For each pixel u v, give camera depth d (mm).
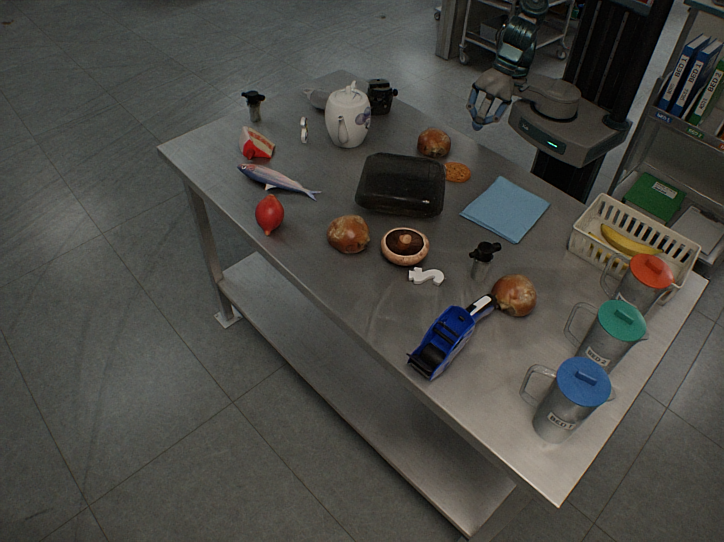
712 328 2122
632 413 1825
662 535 1511
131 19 4244
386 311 1066
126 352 1912
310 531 1502
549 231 1261
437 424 1520
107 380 1820
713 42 1890
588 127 1478
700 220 2329
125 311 2049
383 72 3610
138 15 4312
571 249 1205
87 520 1466
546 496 805
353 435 1738
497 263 1176
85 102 3214
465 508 1342
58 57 3697
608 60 1480
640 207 2317
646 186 2433
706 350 2037
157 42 3895
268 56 3735
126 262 2238
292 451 1684
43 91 3315
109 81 3423
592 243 1146
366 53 3826
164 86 3378
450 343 928
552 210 1319
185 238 2362
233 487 1583
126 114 3115
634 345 1027
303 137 1452
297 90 1693
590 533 1518
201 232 1669
